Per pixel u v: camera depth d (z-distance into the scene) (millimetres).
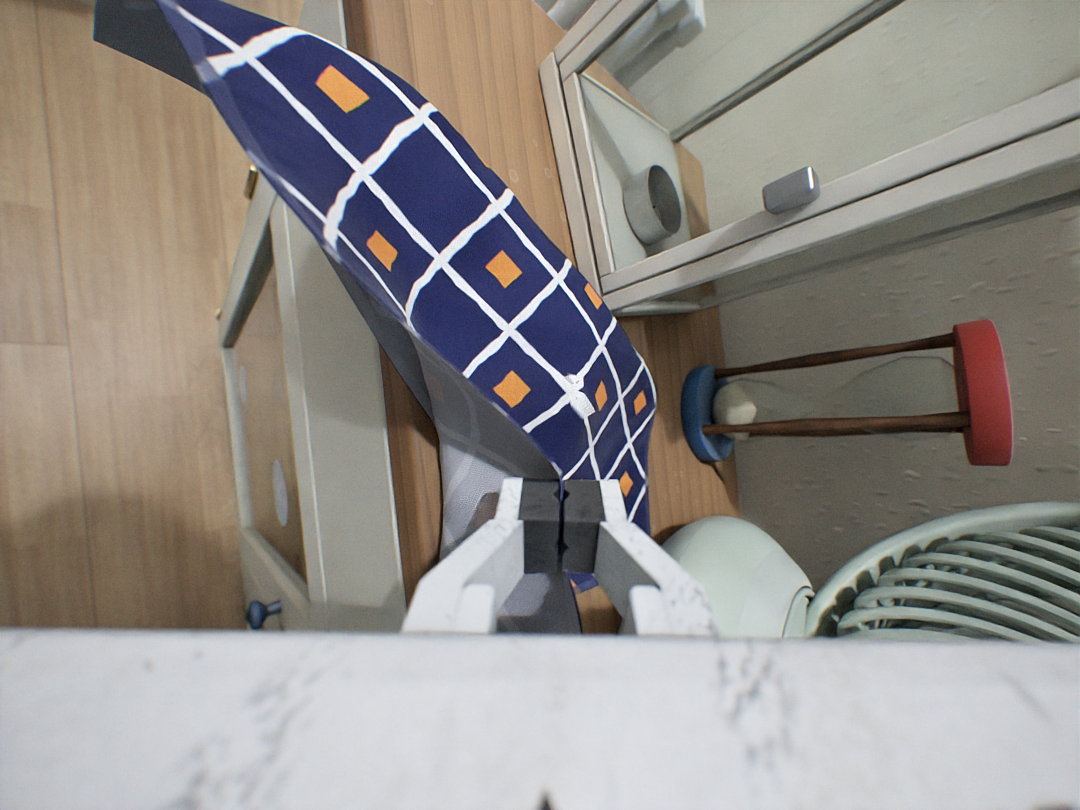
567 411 143
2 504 512
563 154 181
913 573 169
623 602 82
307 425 229
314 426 214
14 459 521
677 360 262
